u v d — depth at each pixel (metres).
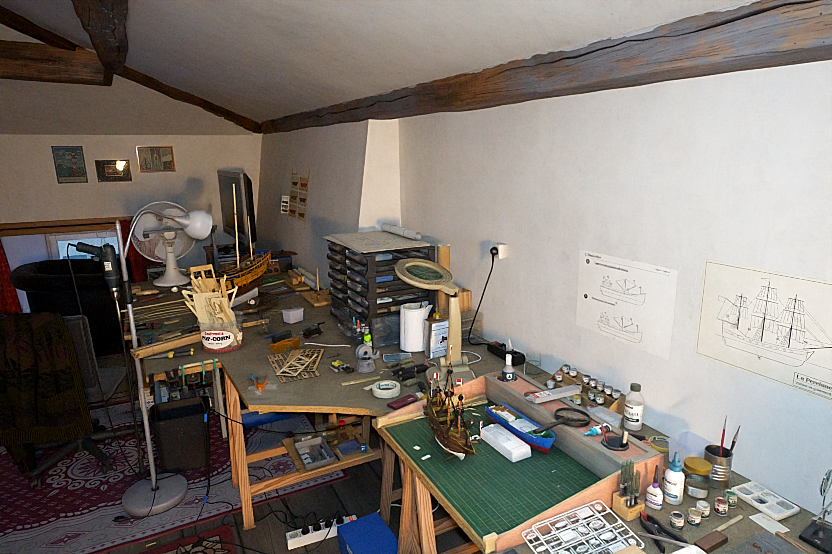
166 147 5.459
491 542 1.259
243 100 4.454
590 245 1.983
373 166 3.264
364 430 3.056
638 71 1.471
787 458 1.449
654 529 1.308
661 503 1.399
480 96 2.118
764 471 1.509
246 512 2.511
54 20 3.203
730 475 1.547
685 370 1.690
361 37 2.068
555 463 1.588
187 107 4.969
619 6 1.350
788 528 1.337
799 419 1.410
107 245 2.414
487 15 1.587
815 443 1.383
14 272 4.453
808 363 1.372
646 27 1.428
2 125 4.727
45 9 2.982
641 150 1.737
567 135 2.021
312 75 2.918
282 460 3.040
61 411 2.724
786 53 1.158
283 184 4.968
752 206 1.448
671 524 1.338
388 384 2.132
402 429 1.792
